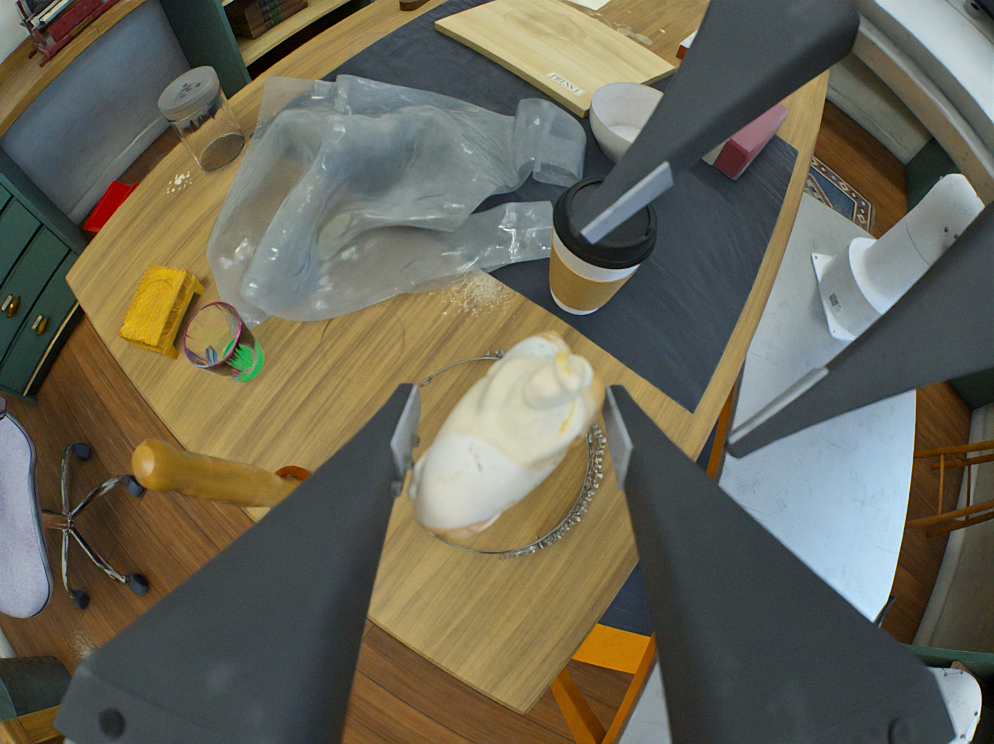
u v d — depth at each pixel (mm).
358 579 65
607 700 985
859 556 415
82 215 1361
